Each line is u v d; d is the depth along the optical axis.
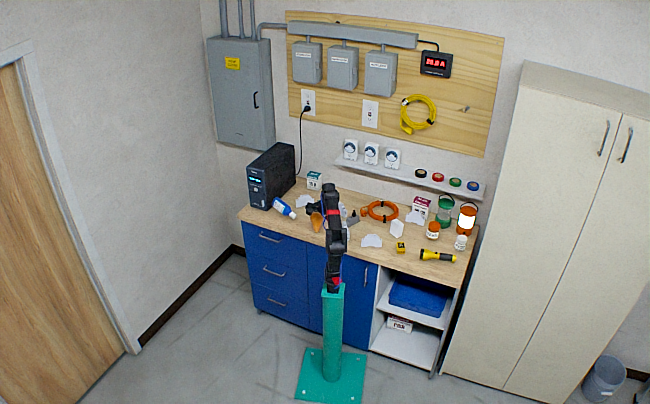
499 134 1.978
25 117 1.620
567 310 1.824
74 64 1.708
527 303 1.913
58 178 1.797
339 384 2.477
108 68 1.899
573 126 1.400
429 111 2.068
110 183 2.129
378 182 2.461
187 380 2.484
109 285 2.273
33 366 1.919
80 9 1.627
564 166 1.496
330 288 2.024
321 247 2.258
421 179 2.190
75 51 1.688
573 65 1.632
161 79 2.255
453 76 1.914
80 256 2.103
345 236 1.747
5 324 1.721
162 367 2.551
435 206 2.372
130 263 2.415
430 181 2.175
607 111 1.306
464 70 1.873
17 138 1.610
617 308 1.683
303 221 2.334
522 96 1.439
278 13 2.148
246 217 2.364
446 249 2.141
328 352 2.302
